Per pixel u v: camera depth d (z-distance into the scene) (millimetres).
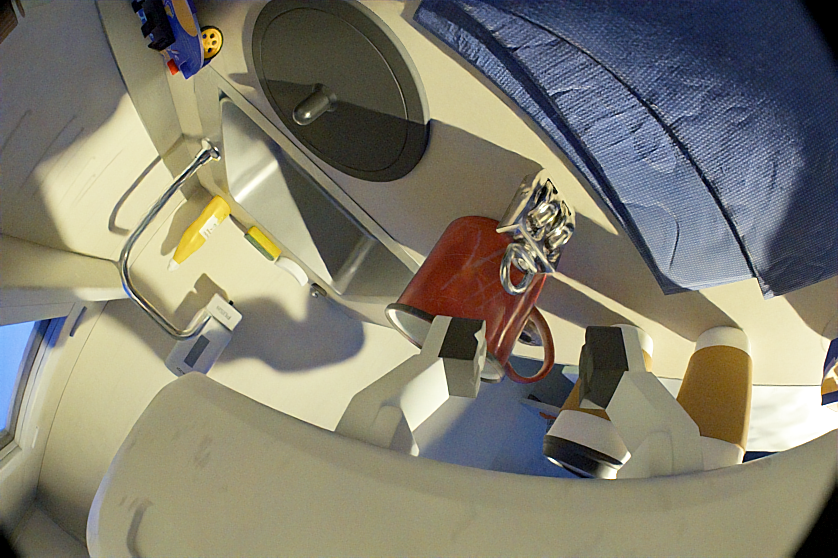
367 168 218
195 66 164
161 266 668
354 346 933
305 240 663
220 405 63
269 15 131
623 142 93
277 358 817
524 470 1313
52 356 320
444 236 204
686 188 85
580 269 177
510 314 169
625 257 144
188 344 621
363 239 720
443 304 165
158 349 648
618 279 160
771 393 168
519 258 126
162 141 394
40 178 167
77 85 149
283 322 834
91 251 384
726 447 74
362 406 67
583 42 71
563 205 136
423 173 196
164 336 660
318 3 113
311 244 669
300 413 834
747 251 75
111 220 405
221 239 758
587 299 195
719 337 115
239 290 778
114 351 575
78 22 91
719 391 95
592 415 153
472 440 1145
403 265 501
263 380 791
